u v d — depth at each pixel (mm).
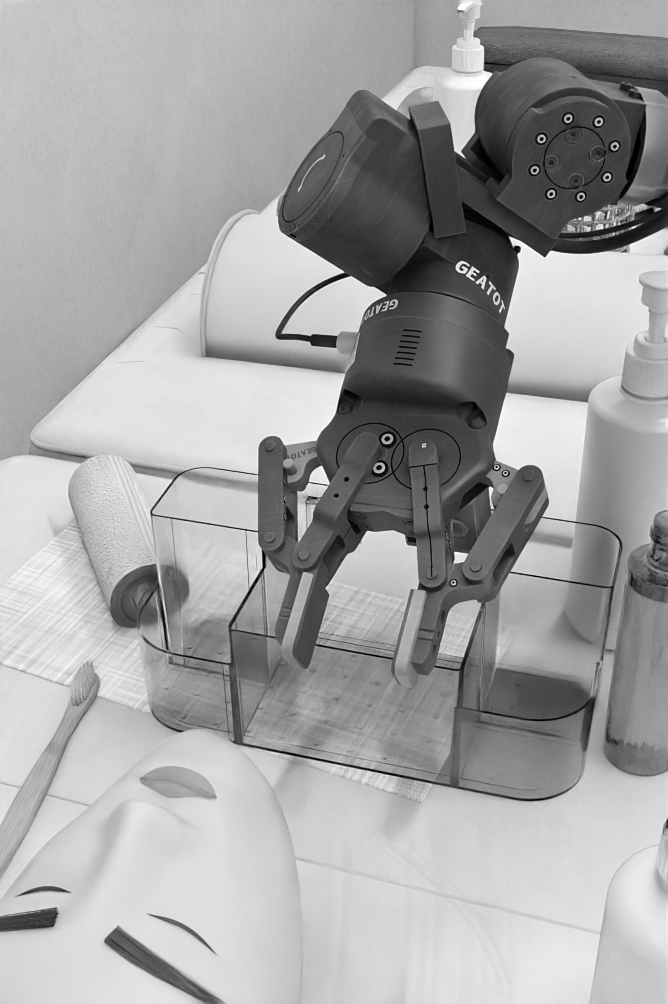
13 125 1219
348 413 615
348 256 611
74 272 1378
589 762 728
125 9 1385
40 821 695
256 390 1096
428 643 554
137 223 1498
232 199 1753
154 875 534
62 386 1394
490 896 650
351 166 588
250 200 1815
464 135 1308
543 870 664
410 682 556
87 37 1320
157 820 542
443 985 607
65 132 1311
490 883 657
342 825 691
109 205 1426
